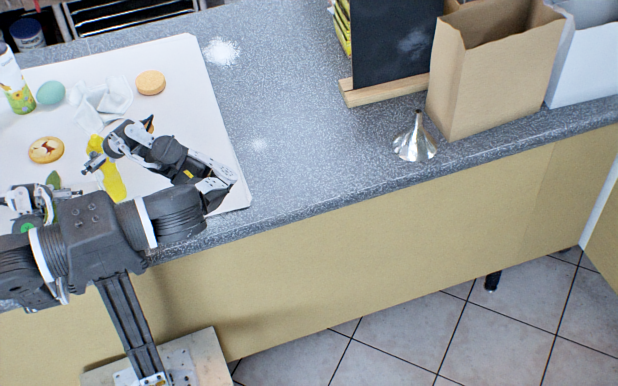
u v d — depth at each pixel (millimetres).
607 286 2683
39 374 1996
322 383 2486
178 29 2262
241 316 2137
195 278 1922
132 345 1708
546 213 2306
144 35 2249
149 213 1404
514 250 2414
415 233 2132
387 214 2011
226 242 1813
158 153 1582
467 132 1945
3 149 1969
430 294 2682
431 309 2644
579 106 2009
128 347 1691
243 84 2107
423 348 2553
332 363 2529
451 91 1869
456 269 2376
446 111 1933
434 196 2025
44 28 3607
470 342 2562
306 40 2214
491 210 2182
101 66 2158
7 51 1910
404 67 2040
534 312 2626
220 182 1601
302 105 2048
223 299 2040
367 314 2394
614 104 2008
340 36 2148
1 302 1697
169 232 1419
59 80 2126
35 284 1397
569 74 1916
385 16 1924
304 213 1833
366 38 1949
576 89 1971
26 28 3464
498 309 2637
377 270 2212
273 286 2079
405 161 1911
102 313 1894
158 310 1970
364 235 2048
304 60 2161
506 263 2462
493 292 2680
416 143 1895
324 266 2094
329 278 2151
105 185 1800
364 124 1997
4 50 1901
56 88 2030
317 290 2177
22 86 1988
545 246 2466
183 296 1963
